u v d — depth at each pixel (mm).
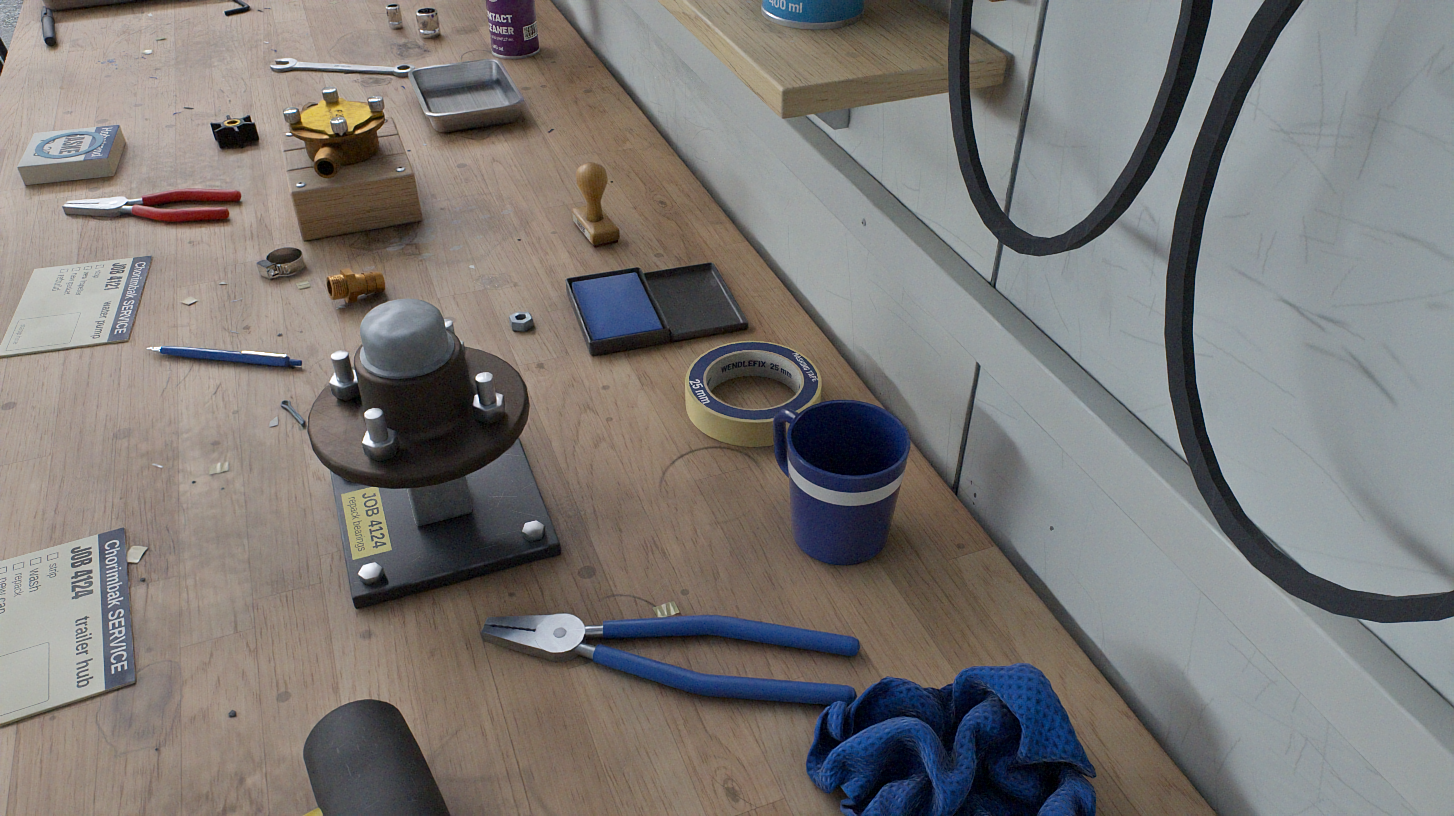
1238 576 537
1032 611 726
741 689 662
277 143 1276
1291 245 490
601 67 1468
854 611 725
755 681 664
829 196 878
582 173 1066
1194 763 640
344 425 711
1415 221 431
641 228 1126
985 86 652
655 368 936
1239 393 540
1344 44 443
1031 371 665
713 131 1166
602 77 1441
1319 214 472
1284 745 567
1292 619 510
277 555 760
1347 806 535
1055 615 746
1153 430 607
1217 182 522
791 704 666
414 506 753
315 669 684
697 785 622
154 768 628
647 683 678
